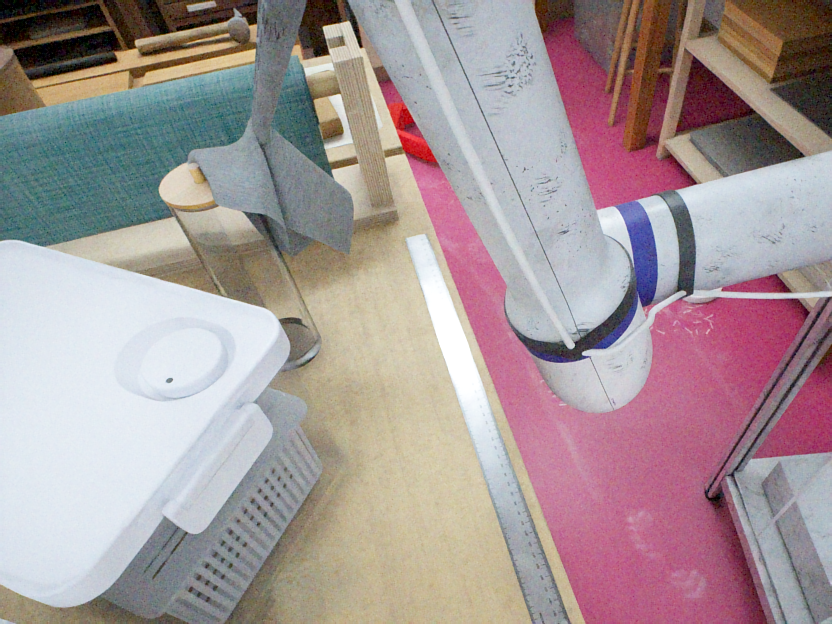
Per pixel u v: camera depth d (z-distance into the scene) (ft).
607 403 1.728
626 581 4.205
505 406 5.164
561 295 1.361
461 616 1.348
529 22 0.915
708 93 7.800
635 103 6.694
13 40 6.783
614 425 4.962
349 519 1.511
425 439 1.632
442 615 1.352
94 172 1.842
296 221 1.437
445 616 1.351
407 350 1.825
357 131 1.926
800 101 5.108
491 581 1.389
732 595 4.091
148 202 1.967
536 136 1.028
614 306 1.409
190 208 1.306
